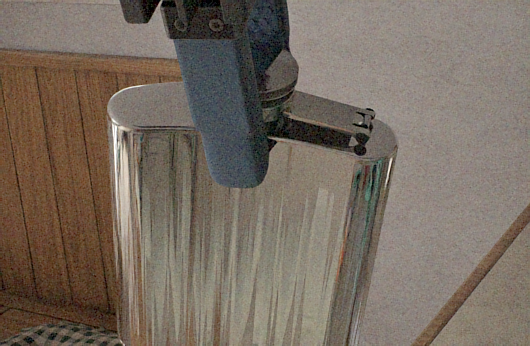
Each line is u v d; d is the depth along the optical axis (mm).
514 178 1459
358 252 348
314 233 347
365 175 323
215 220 352
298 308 374
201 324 389
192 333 393
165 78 1697
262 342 392
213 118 303
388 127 332
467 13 1413
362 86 1535
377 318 1662
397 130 1529
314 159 325
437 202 1535
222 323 388
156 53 1712
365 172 323
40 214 1961
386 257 1614
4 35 1877
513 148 1445
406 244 1587
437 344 831
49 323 1941
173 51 1693
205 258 365
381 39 1493
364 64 1521
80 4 1761
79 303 1988
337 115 326
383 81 1514
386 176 328
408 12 1457
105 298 1946
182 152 331
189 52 288
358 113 329
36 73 1846
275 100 322
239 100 296
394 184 1563
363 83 1532
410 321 1631
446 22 1433
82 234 1920
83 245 1929
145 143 327
